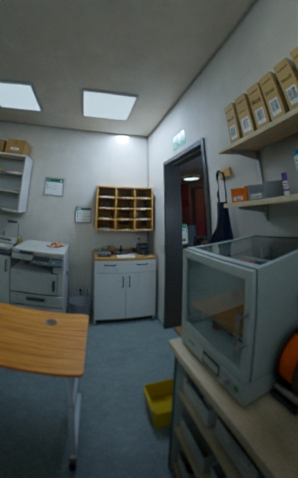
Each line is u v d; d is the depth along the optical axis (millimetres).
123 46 1479
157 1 1101
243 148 927
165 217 2116
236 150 953
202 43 1411
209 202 1365
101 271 1900
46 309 1377
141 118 2670
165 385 669
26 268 1586
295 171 717
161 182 2434
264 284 351
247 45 1116
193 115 1819
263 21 960
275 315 312
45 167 2696
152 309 1787
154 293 1888
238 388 217
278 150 838
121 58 1607
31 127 2892
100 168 2894
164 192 2260
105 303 1729
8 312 786
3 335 561
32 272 1525
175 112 2258
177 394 396
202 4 1093
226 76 1345
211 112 1517
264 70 971
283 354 236
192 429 270
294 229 649
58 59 1598
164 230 2080
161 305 1756
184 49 1486
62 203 2543
